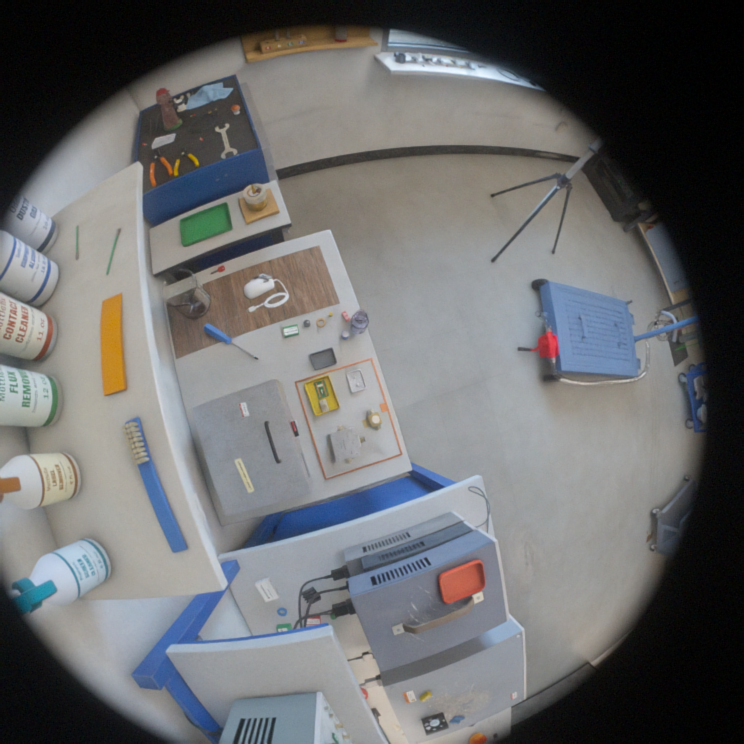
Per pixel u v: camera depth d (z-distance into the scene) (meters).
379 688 0.779
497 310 1.720
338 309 0.980
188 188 0.841
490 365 1.698
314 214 1.757
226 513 0.819
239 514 0.938
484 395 1.687
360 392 0.963
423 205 1.766
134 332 0.325
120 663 0.302
